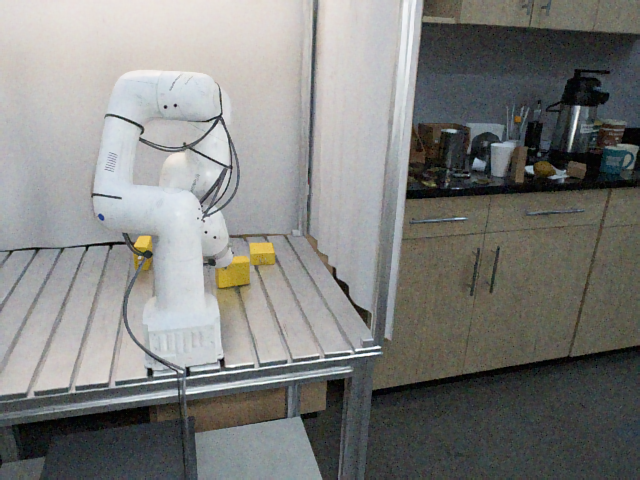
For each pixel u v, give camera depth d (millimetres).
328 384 2155
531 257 1967
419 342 1945
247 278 1127
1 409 776
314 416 1956
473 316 1983
